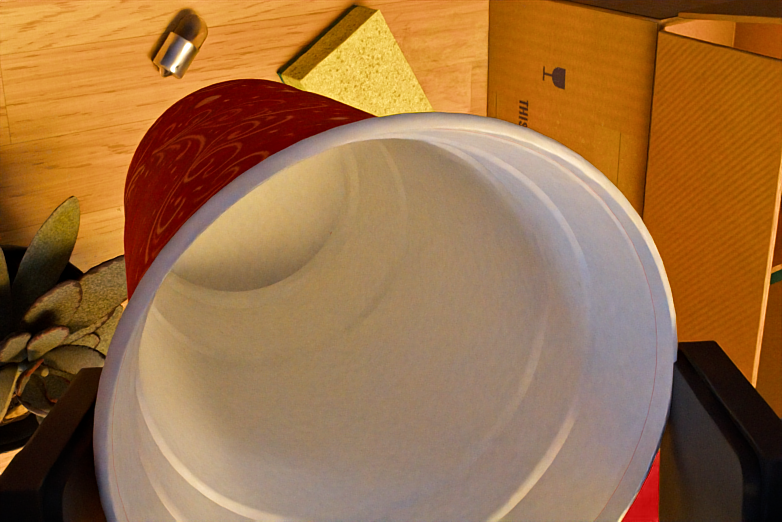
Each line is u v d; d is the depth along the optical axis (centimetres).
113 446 13.1
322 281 24.1
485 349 18.9
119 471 13.3
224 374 20.9
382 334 21.6
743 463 12.3
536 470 16.9
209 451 17.7
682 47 51.4
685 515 14.9
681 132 52.7
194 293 23.6
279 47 55.3
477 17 62.5
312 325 22.9
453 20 61.5
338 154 24.2
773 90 47.4
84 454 13.2
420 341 20.6
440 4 60.6
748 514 12.3
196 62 52.8
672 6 55.8
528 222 16.8
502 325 18.6
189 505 15.7
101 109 50.6
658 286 14.8
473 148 14.7
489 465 17.7
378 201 23.0
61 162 50.3
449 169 18.2
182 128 19.3
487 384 18.5
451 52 62.2
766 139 48.3
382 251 22.7
